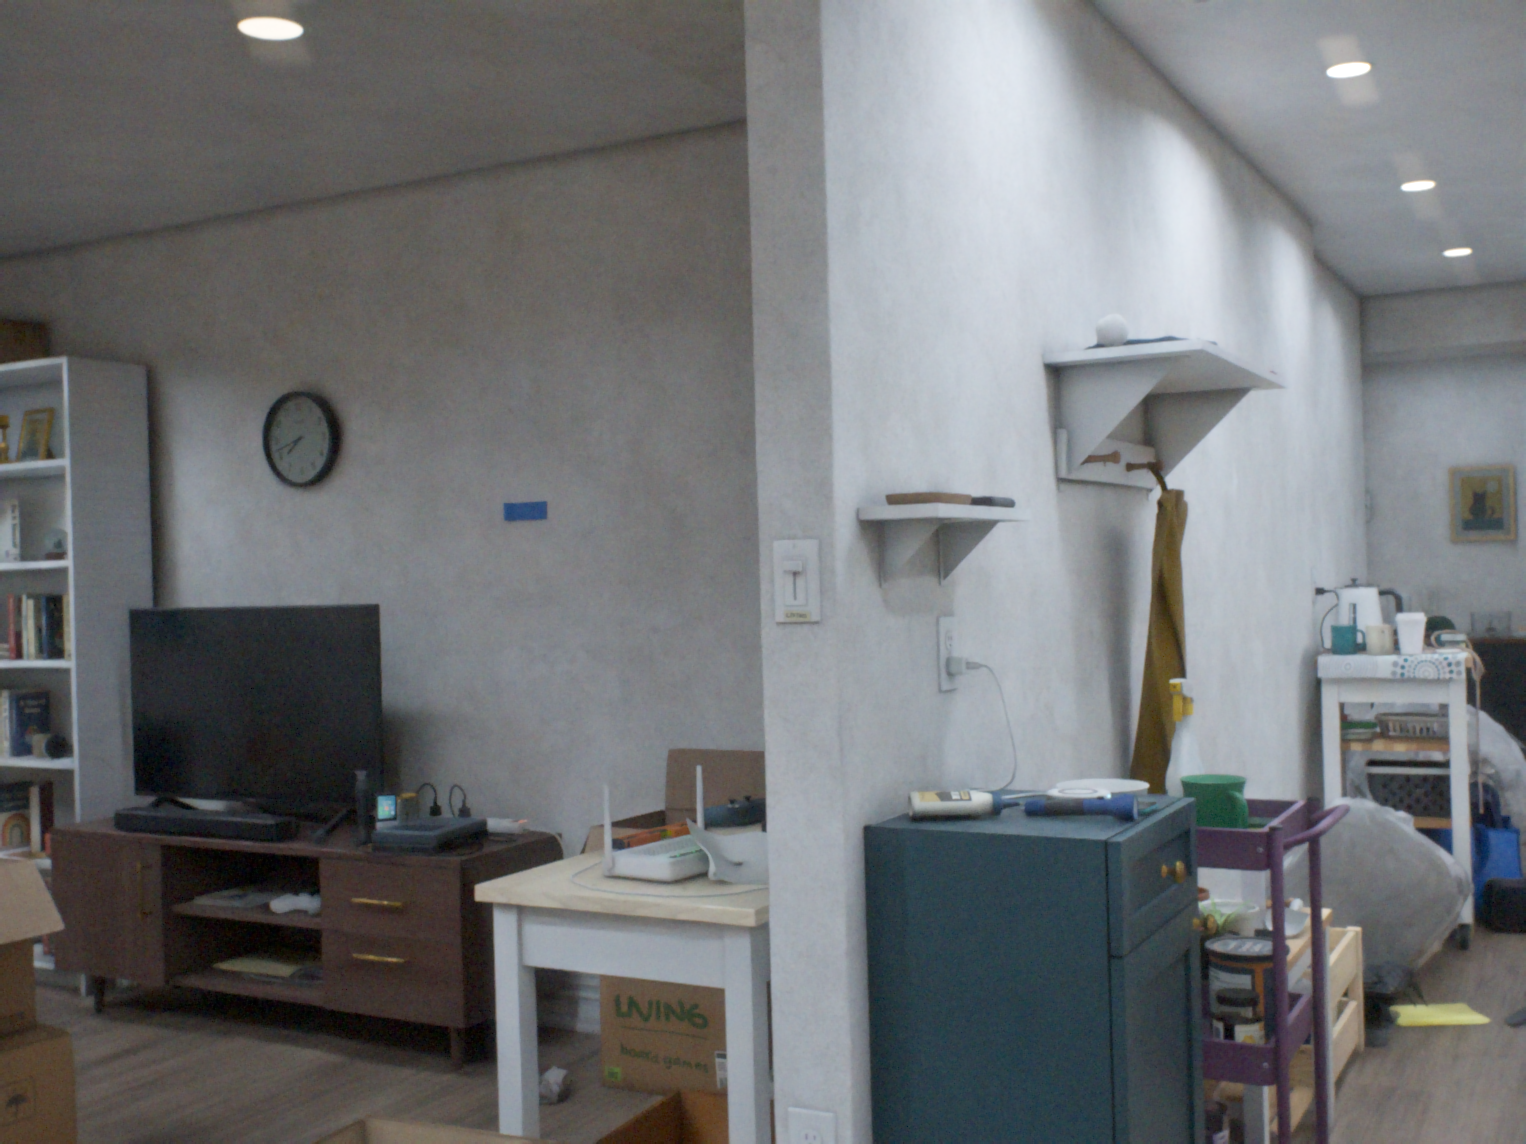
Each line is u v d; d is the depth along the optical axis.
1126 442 3.324
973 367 2.608
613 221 4.200
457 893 3.853
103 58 3.399
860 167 2.241
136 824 4.425
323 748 4.374
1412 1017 4.136
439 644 4.504
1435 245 5.863
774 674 2.192
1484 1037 3.986
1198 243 3.996
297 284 4.743
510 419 4.372
